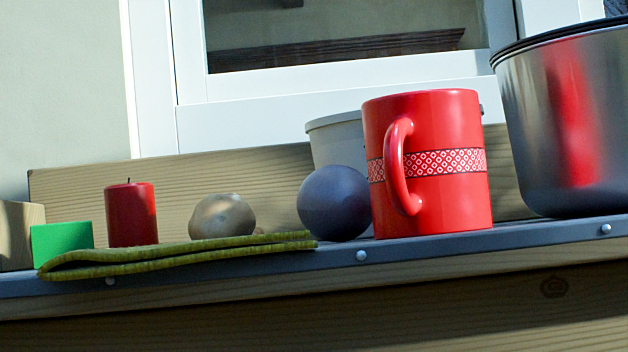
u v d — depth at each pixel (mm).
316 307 596
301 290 556
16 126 1220
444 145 651
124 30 1255
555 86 691
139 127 1292
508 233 559
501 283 598
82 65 1226
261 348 594
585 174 681
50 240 880
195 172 1101
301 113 1296
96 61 1226
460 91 660
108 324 593
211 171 1101
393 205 632
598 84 666
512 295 597
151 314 594
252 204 1099
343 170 756
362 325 595
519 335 596
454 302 597
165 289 555
